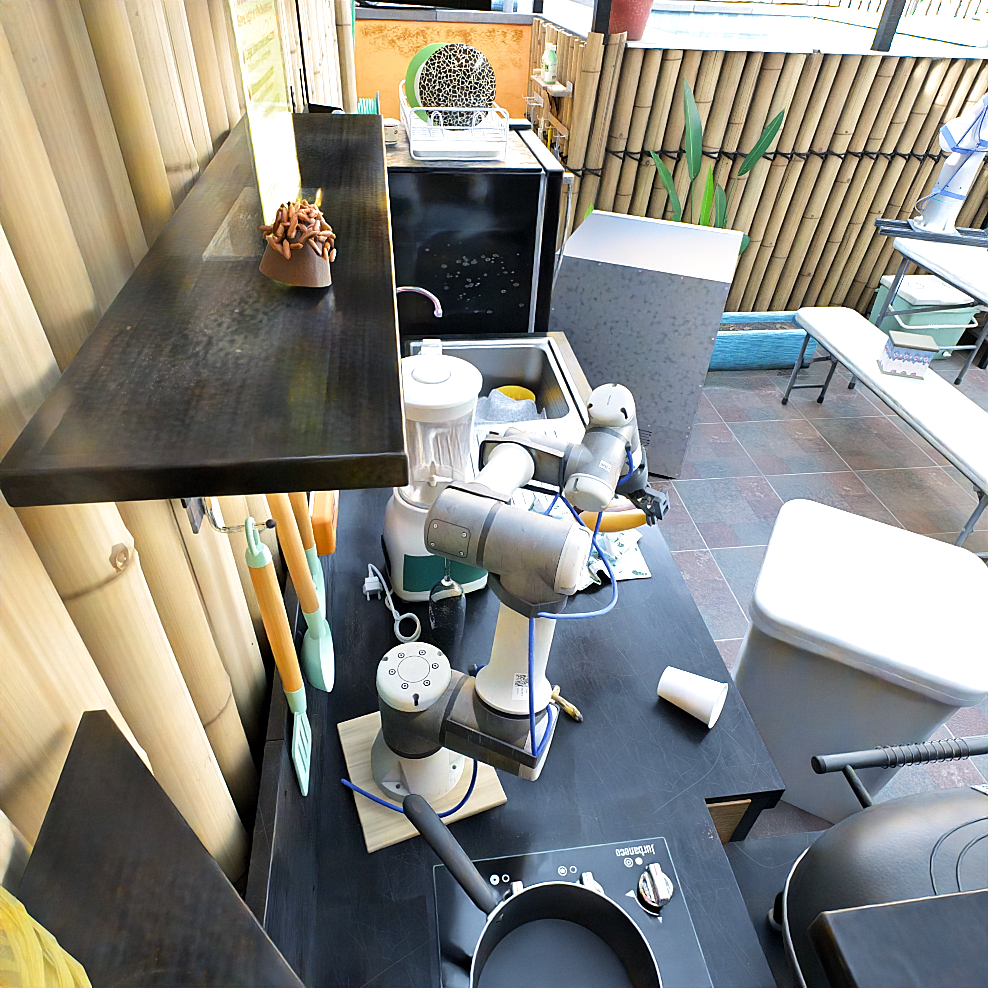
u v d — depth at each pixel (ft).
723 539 8.187
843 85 10.167
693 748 3.255
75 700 1.084
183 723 1.626
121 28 1.471
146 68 1.708
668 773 3.151
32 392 1.045
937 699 4.256
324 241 1.299
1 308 0.967
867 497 8.940
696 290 7.468
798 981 2.482
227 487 0.909
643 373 8.261
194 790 1.748
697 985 2.488
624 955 2.379
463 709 2.606
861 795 2.882
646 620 3.864
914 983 0.662
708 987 2.484
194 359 1.091
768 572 4.807
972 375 11.717
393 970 2.509
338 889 2.714
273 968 0.803
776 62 9.843
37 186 1.095
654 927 2.629
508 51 13.080
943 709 4.352
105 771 0.981
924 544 5.103
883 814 2.544
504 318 6.676
